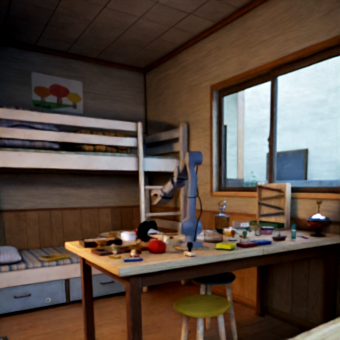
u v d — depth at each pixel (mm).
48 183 3911
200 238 2178
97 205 4255
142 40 3524
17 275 2950
